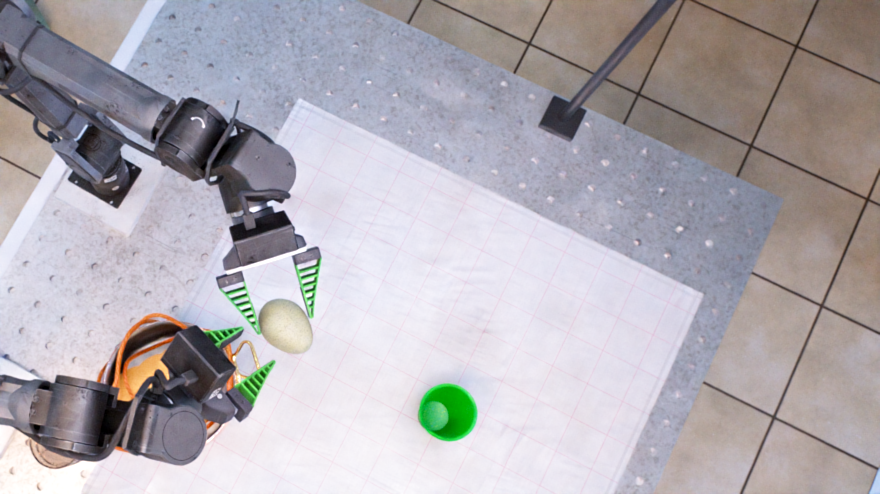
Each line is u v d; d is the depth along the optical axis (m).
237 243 0.839
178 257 1.303
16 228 1.324
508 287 1.276
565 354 1.254
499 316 1.268
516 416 1.239
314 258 0.928
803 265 2.101
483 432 1.236
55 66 0.887
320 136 1.331
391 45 1.357
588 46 2.230
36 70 0.899
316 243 1.299
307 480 1.232
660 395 1.239
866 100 2.176
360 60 1.354
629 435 1.228
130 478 1.241
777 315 2.080
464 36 2.247
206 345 0.810
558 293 1.271
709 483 2.011
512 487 1.220
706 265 1.272
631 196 1.296
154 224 1.314
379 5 2.272
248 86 1.352
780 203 1.286
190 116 0.862
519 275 1.279
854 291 2.085
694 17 2.235
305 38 1.364
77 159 1.138
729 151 2.163
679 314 1.259
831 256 2.103
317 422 1.247
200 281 1.294
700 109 2.186
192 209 1.317
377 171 1.317
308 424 1.247
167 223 1.314
